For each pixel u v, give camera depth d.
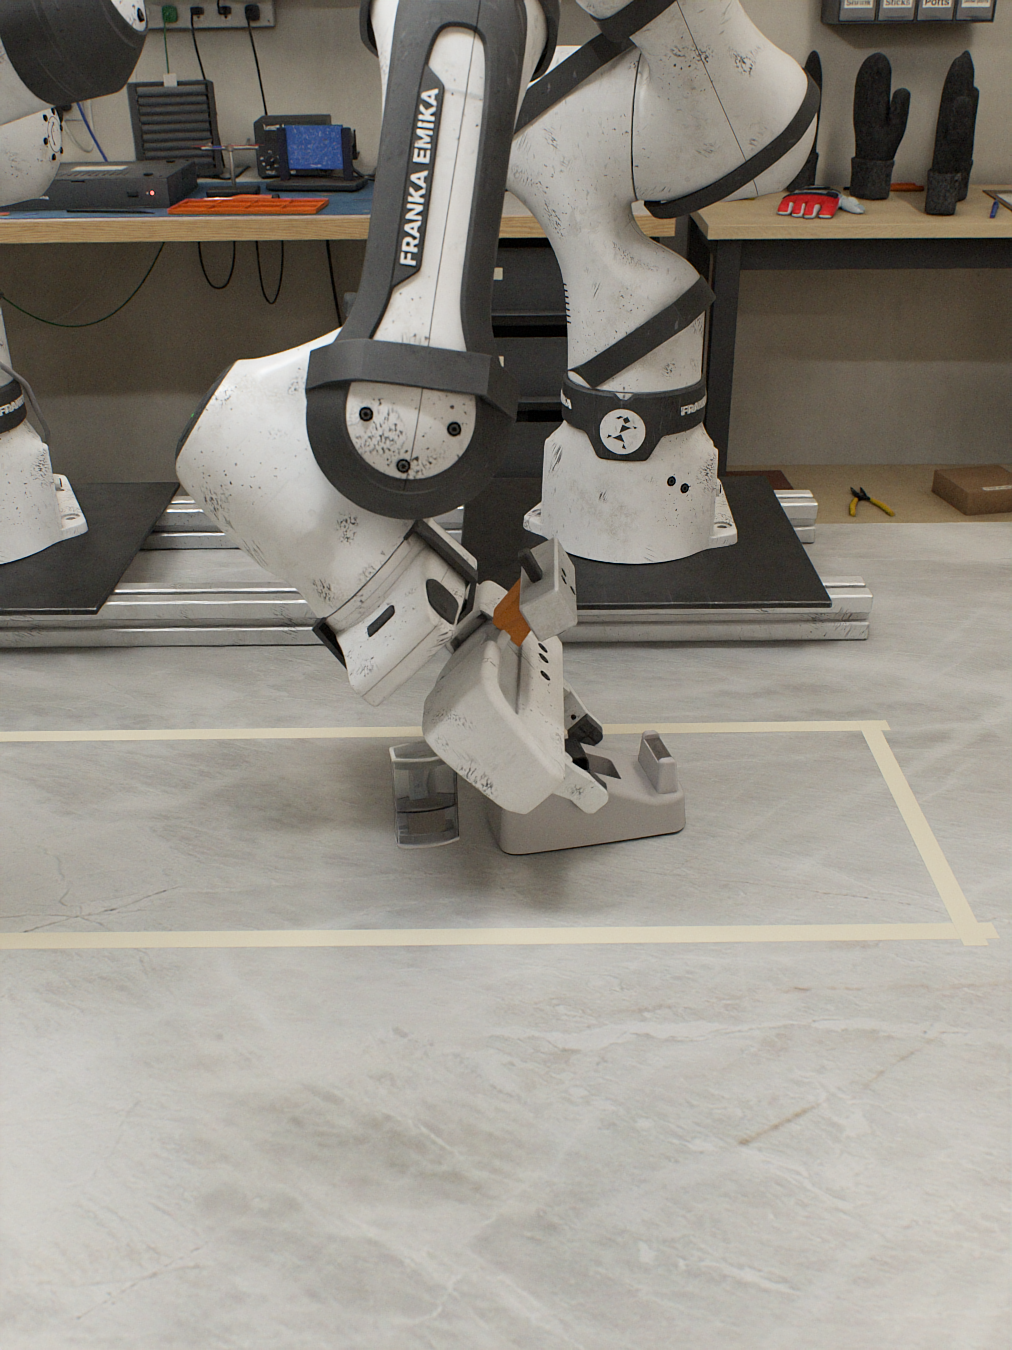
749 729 0.930
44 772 0.890
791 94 0.921
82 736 0.932
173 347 2.930
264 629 1.050
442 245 0.607
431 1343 0.511
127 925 0.743
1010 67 2.633
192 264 2.844
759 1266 0.540
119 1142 0.603
